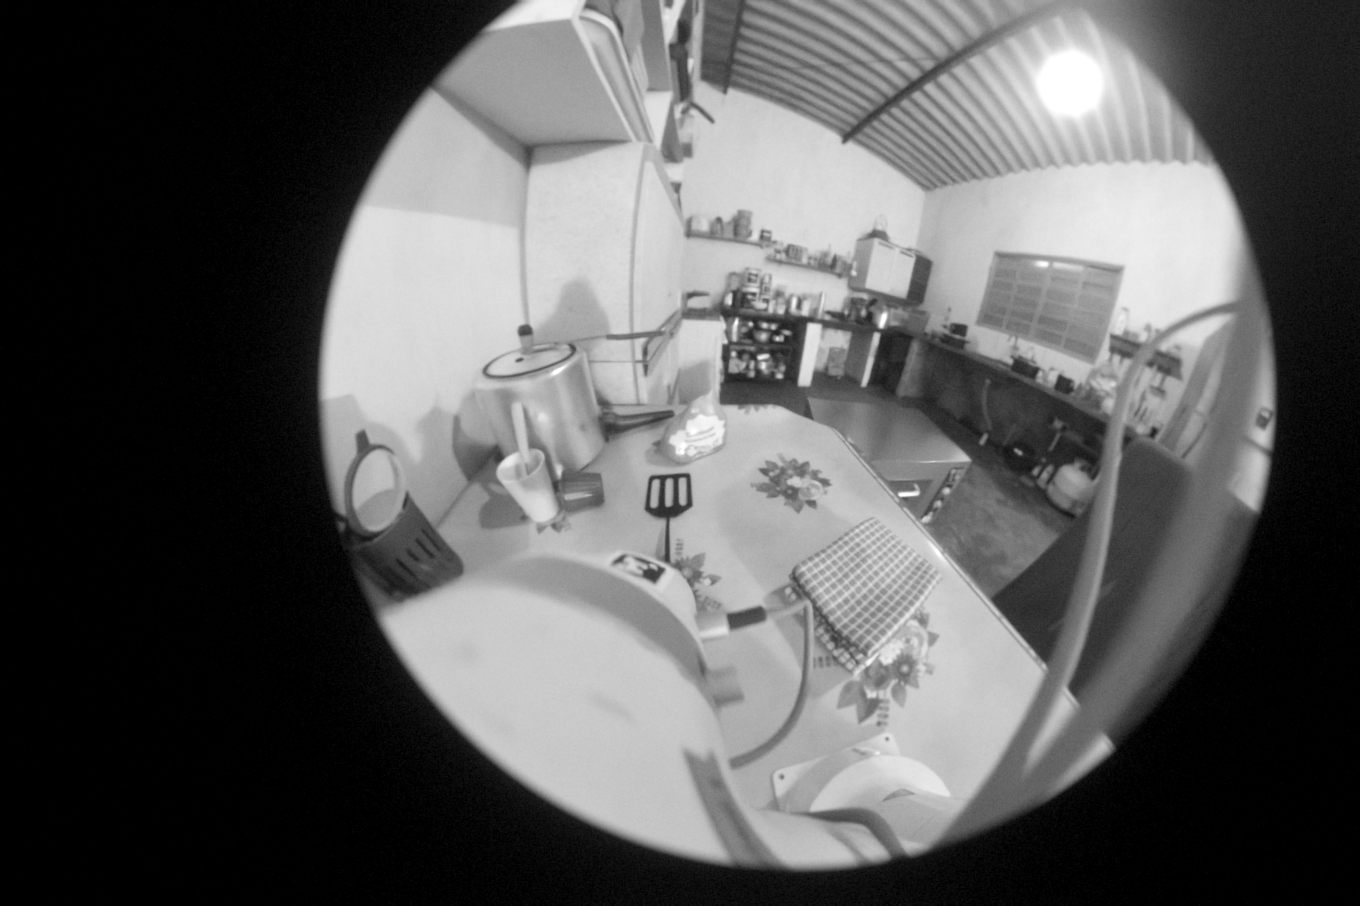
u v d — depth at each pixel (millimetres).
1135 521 198
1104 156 783
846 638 184
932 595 277
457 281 194
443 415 190
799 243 2885
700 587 259
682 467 463
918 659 193
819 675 180
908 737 110
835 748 106
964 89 1059
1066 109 674
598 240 414
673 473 442
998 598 412
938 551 344
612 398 582
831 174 2568
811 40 992
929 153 2118
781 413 730
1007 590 401
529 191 290
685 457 462
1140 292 921
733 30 860
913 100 1406
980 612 236
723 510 389
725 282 2807
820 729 125
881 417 1429
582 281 437
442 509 160
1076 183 1166
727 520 372
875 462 1018
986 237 2298
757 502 421
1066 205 1339
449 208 133
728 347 2704
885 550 289
